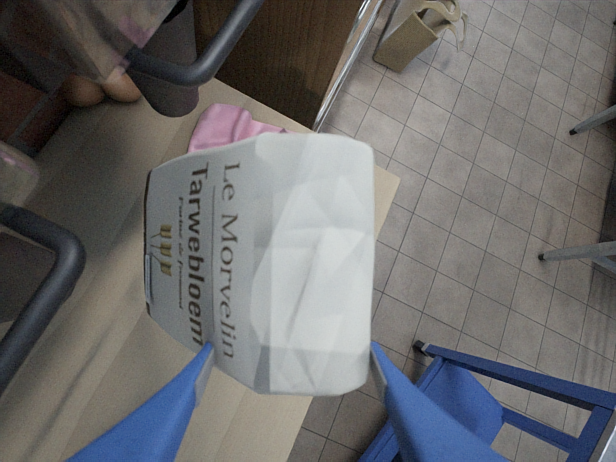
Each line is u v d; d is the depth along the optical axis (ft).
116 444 0.290
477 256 4.881
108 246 1.484
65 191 1.494
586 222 5.444
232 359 0.422
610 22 6.635
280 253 0.381
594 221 5.484
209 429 1.418
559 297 5.032
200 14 2.068
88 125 1.574
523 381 2.632
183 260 0.510
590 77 6.182
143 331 1.443
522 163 5.419
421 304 4.540
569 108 5.901
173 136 1.649
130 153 1.588
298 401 1.516
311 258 0.375
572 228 5.357
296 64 2.105
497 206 5.140
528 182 5.364
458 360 3.450
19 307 0.643
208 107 1.551
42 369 1.339
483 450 0.297
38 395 1.319
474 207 5.047
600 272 5.292
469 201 5.051
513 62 5.848
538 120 5.687
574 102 5.958
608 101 6.149
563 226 5.328
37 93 1.419
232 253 0.413
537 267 5.061
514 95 5.691
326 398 4.029
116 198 1.533
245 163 0.396
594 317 5.090
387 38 4.787
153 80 0.794
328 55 1.922
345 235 0.378
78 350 1.378
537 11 6.252
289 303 0.379
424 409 0.346
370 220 0.407
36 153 1.580
